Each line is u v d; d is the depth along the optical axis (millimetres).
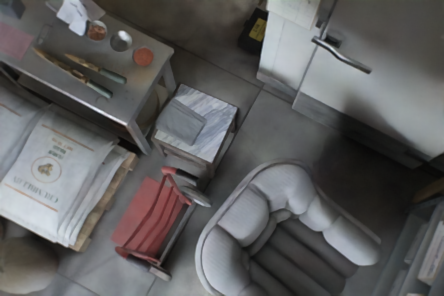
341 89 2630
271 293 2514
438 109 2326
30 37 2478
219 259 2142
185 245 3065
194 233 3080
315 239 2570
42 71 2445
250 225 2175
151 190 3126
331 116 3022
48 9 2512
